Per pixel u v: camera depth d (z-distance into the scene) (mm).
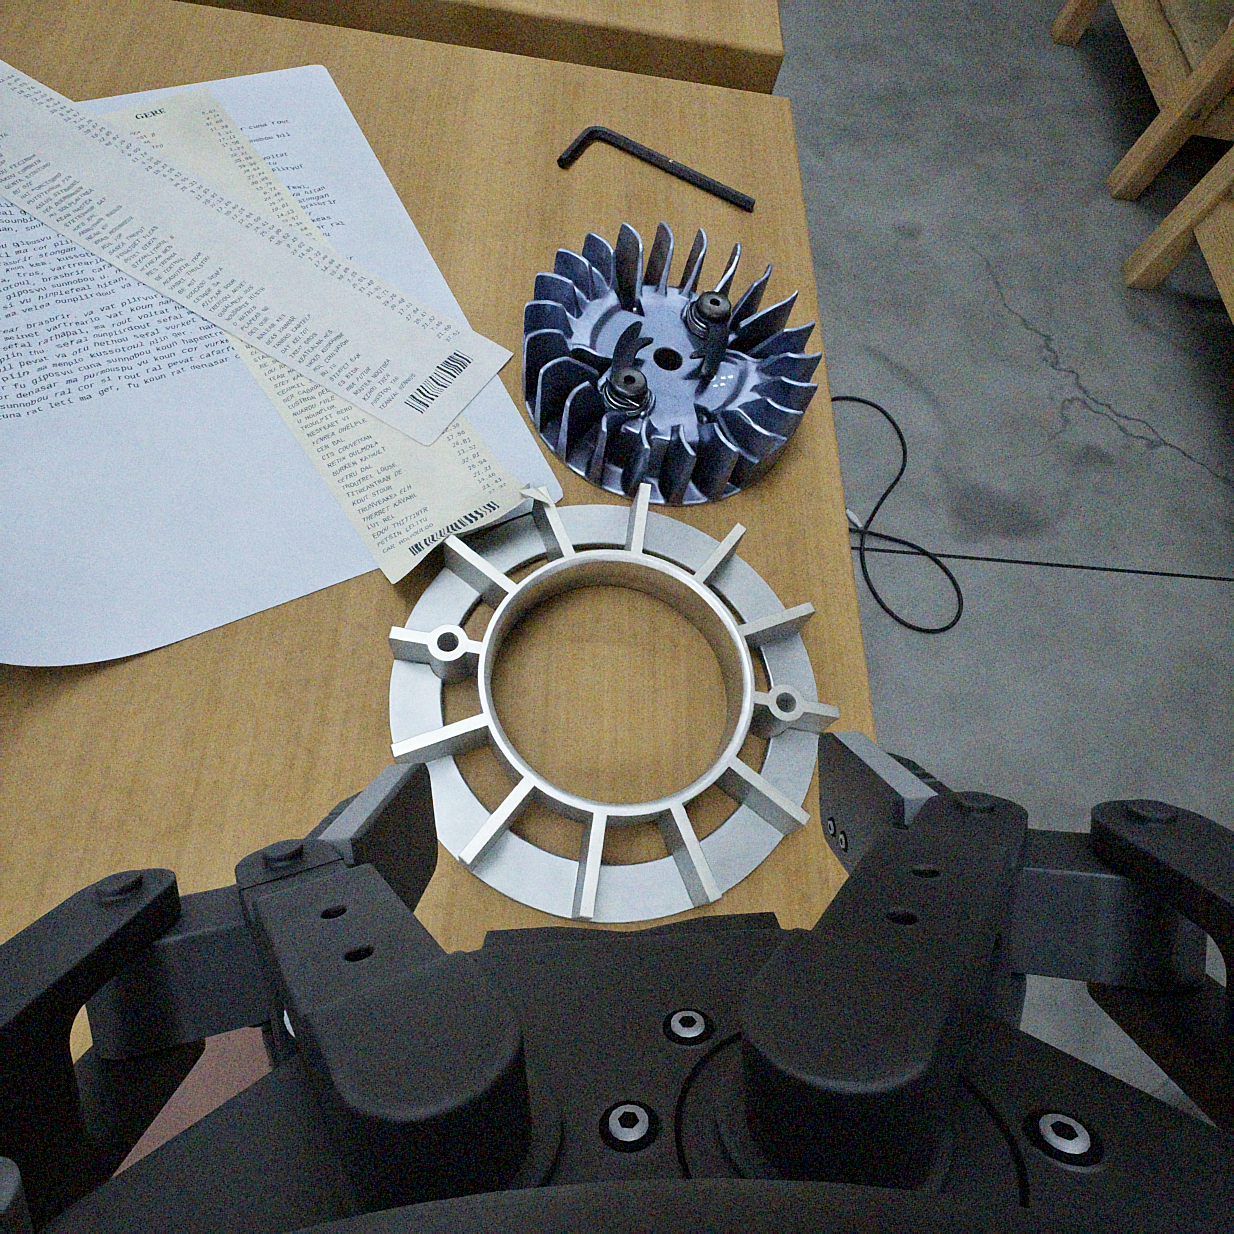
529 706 247
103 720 227
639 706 253
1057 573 1300
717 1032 57
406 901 120
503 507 258
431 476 275
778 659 262
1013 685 1199
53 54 337
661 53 418
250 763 228
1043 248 1648
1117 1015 85
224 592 248
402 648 234
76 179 309
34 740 222
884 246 1579
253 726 233
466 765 237
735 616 271
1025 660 1220
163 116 330
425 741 216
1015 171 1747
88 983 75
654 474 286
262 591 250
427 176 339
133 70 340
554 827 233
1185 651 1271
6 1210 54
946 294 1546
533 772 218
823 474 303
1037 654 1228
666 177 361
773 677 259
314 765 231
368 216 324
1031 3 2066
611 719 249
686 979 64
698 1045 56
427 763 231
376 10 401
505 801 213
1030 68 1933
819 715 238
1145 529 1367
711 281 337
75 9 351
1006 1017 74
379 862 109
